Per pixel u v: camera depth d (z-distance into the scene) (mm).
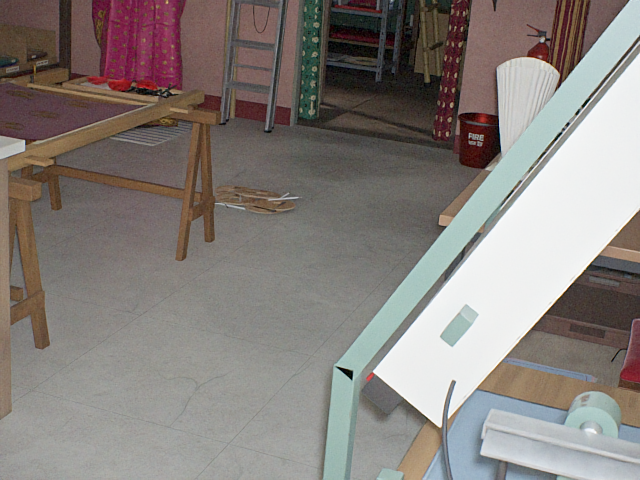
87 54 6626
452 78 5880
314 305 3697
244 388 3065
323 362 3271
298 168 5392
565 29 5151
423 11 7628
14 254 3926
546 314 3109
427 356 1274
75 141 3270
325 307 3688
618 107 1113
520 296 1210
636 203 1134
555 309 3291
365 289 3881
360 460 2739
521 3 5601
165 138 5733
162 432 2791
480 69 5777
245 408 2952
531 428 937
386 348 3407
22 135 3225
